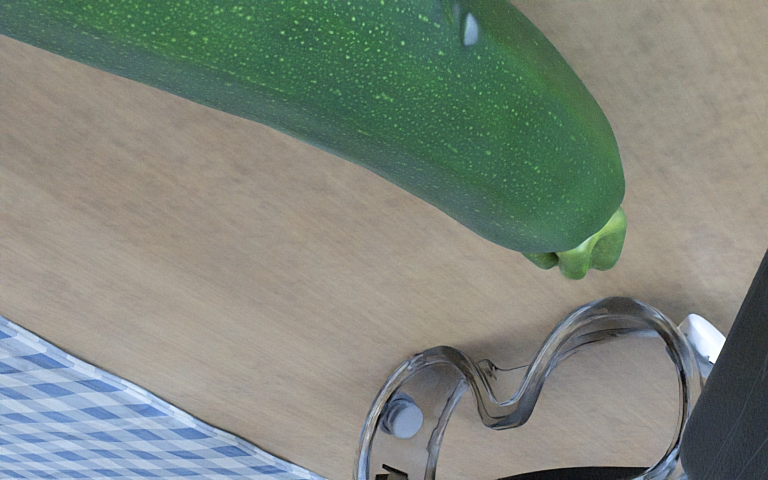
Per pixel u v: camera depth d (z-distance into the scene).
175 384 0.389
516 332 0.301
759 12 0.165
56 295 0.319
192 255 0.279
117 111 0.216
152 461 0.493
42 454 0.519
